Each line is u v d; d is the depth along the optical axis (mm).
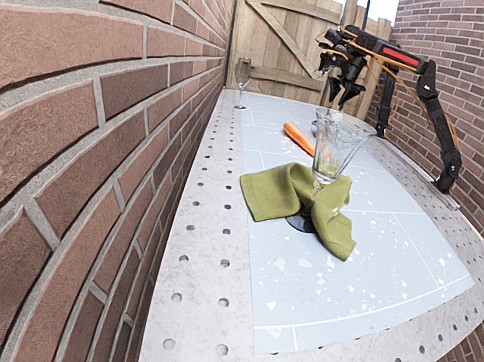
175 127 452
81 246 149
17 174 76
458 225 343
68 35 89
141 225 310
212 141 498
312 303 191
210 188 341
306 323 171
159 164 376
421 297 186
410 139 1159
